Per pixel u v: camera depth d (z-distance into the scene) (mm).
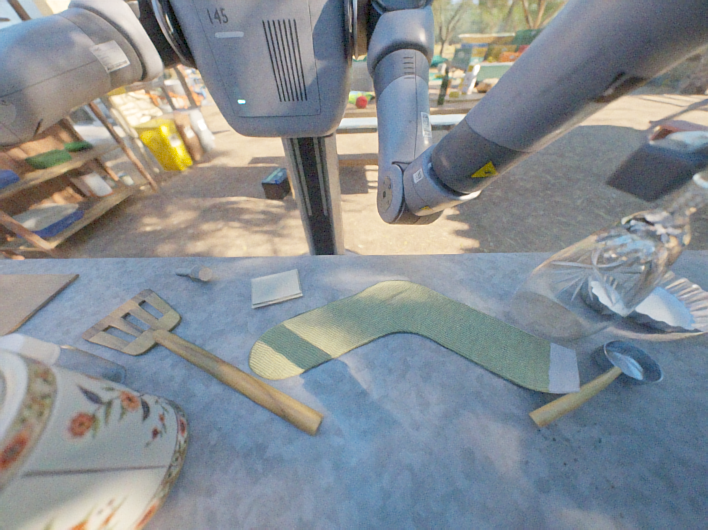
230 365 209
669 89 5213
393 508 152
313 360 222
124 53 335
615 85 124
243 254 1589
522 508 151
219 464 172
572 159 2595
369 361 223
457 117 2450
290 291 282
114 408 133
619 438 175
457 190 233
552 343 227
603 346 210
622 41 109
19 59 242
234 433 185
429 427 184
